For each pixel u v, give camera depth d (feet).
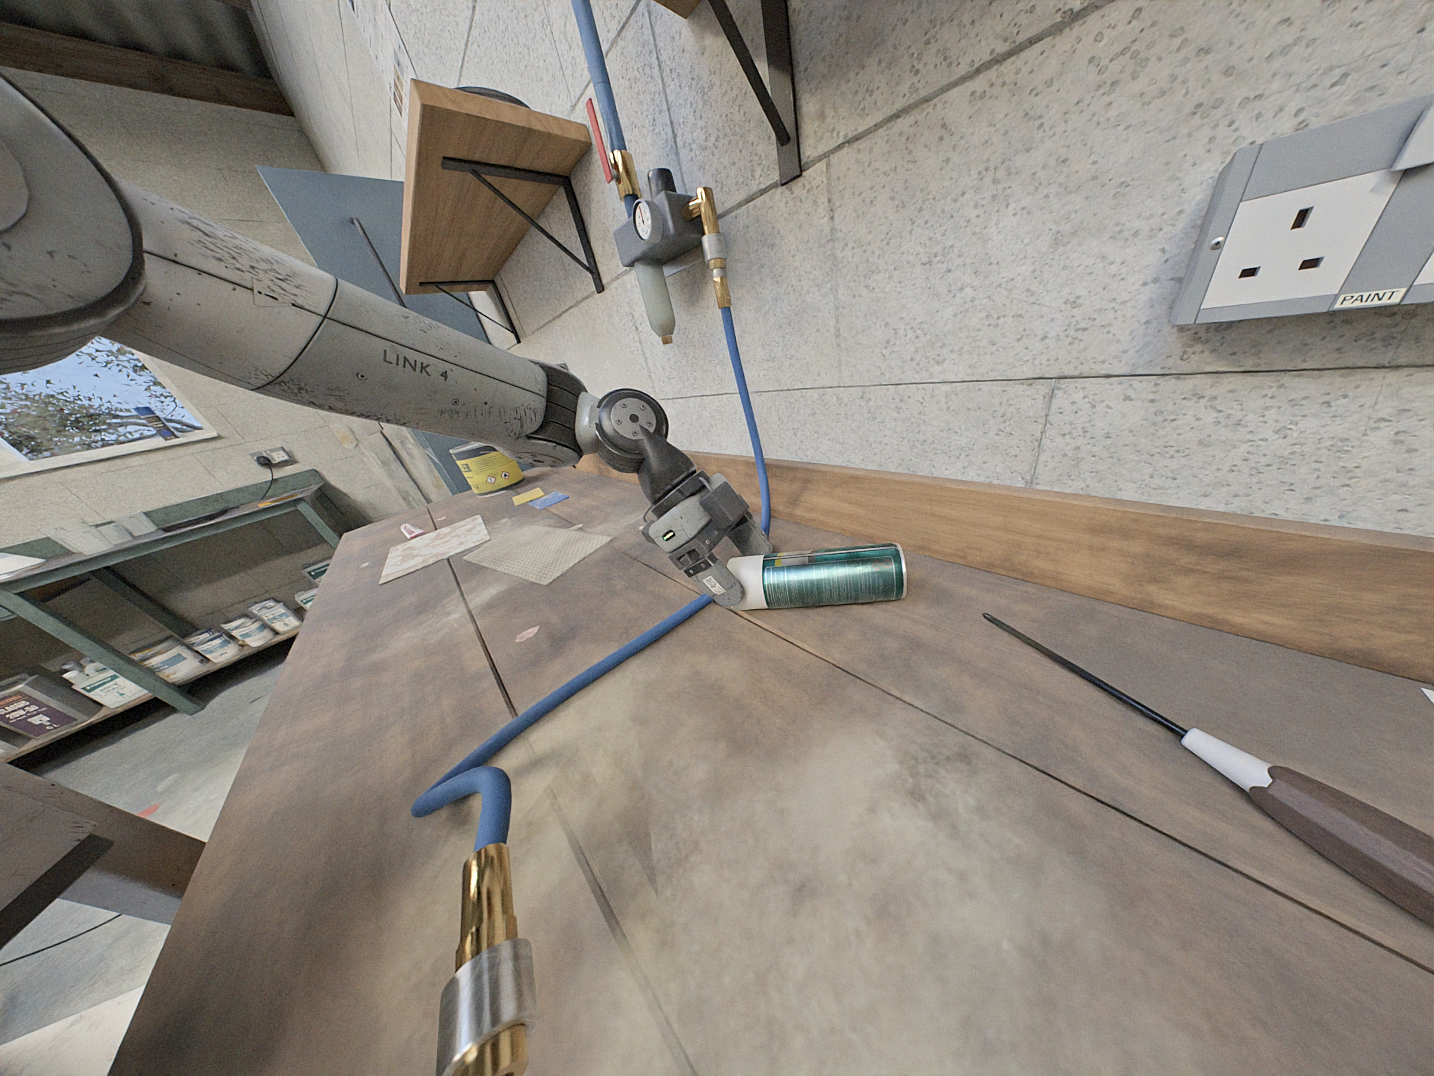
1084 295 0.838
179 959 0.609
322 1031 0.510
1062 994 0.445
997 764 0.712
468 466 3.316
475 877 0.463
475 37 1.808
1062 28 0.669
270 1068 0.482
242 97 5.400
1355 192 0.492
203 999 0.557
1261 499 0.796
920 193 0.952
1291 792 0.517
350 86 3.380
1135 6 0.600
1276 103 0.558
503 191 1.855
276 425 6.573
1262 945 0.444
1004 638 0.990
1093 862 0.554
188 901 0.695
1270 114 0.567
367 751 0.984
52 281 0.293
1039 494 1.040
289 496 5.886
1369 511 0.695
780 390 1.649
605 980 0.527
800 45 0.951
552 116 1.488
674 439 2.445
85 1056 0.950
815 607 1.248
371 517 7.942
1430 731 0.606
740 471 1.930
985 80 0.768
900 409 1.304
